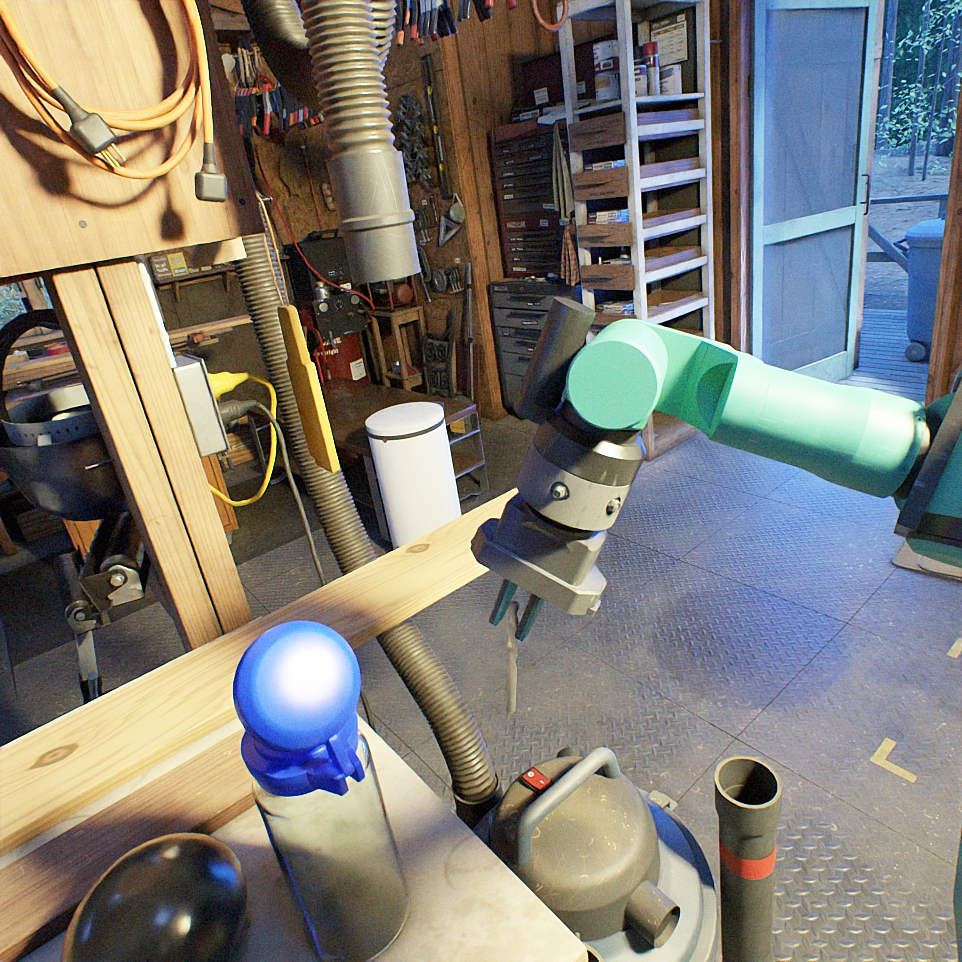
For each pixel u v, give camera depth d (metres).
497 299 3.813
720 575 2.336
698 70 2.977
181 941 0.446
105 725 0.742
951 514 0.413
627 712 1.814
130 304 0.781
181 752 0.714
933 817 1.421
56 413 1.080
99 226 0.730
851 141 3.467
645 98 2.756
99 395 0.780
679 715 1.778
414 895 0.532
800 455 0.467
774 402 0.460
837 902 1.291
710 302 3.346
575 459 0.500
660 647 2.037
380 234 0.700
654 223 3.014
